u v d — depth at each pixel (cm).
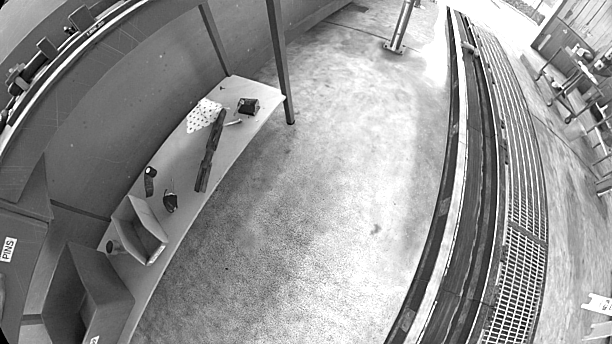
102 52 18.1
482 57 160.1
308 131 114.4
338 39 165.9
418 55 160.3
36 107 10.4
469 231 84.0
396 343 58.8
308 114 120.4
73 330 28.5
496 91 146.9
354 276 79.8
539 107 145.6
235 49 114.6
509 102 142.3
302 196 96.9
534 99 151.9
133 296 49.4
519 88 157.8
